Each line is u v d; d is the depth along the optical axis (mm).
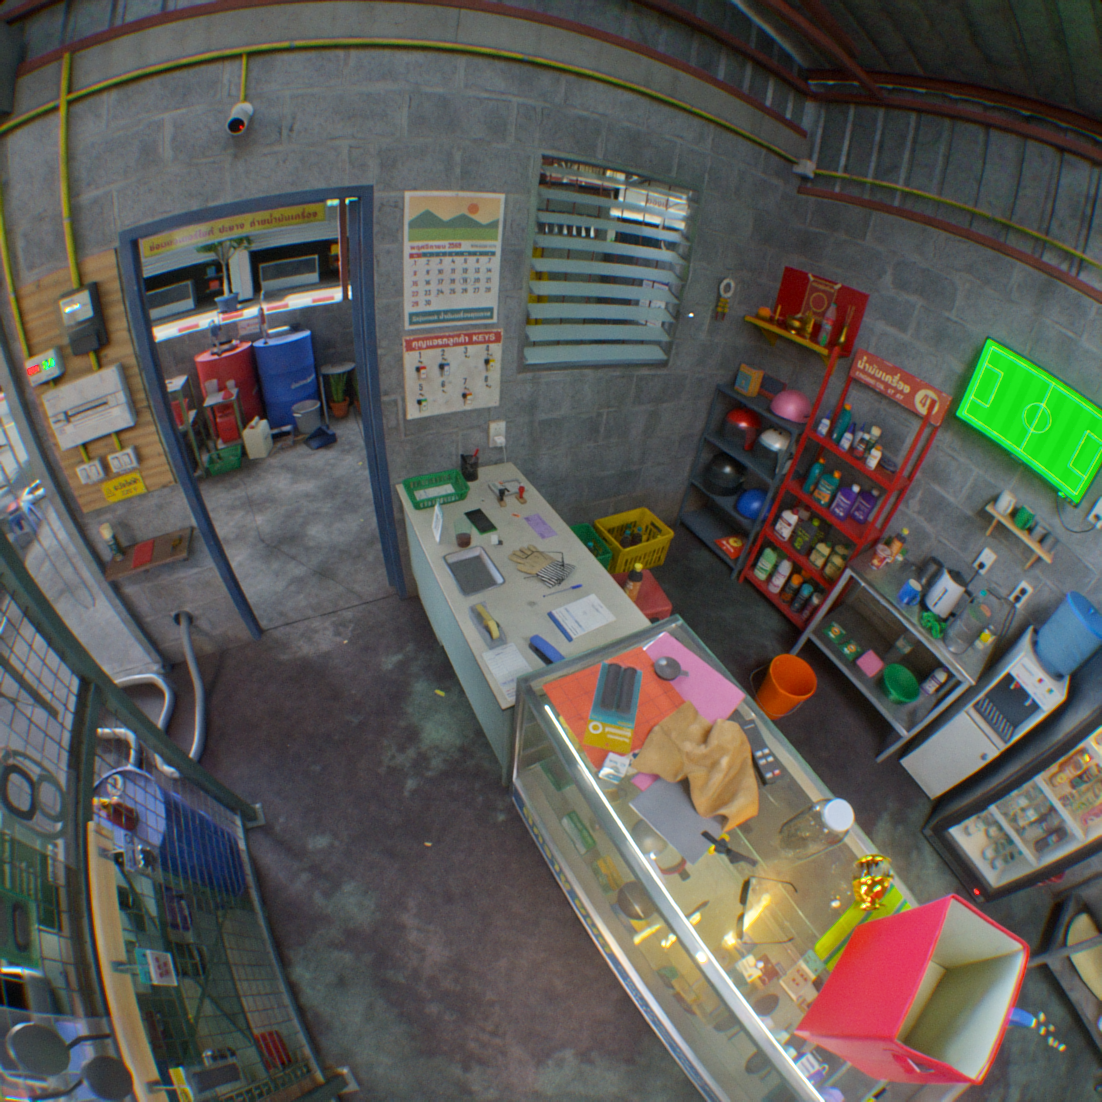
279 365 3479
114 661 1771
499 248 1482
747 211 1782
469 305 1587
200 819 1098
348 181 1067
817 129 1498
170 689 1713
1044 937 847
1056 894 986
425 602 2127
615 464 2567
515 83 1026
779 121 1440
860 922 601
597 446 2410
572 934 1276
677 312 2061
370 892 1303
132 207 724
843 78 1124
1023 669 1188
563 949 1229
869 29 697
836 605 2454
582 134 1262
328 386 4060
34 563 2134
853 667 1983
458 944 1207
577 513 2678
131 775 936
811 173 1634
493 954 1193
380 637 2225
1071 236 700
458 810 1616
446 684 2067
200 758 1540
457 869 1430
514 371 1889
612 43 991
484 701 1489
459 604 1455
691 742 947
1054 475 1103
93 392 963
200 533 1587
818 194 1692
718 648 2388
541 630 1409
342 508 3004
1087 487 969
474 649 1327
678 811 820
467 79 959
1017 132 627
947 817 1367
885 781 1757
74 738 572
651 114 1273
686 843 766
